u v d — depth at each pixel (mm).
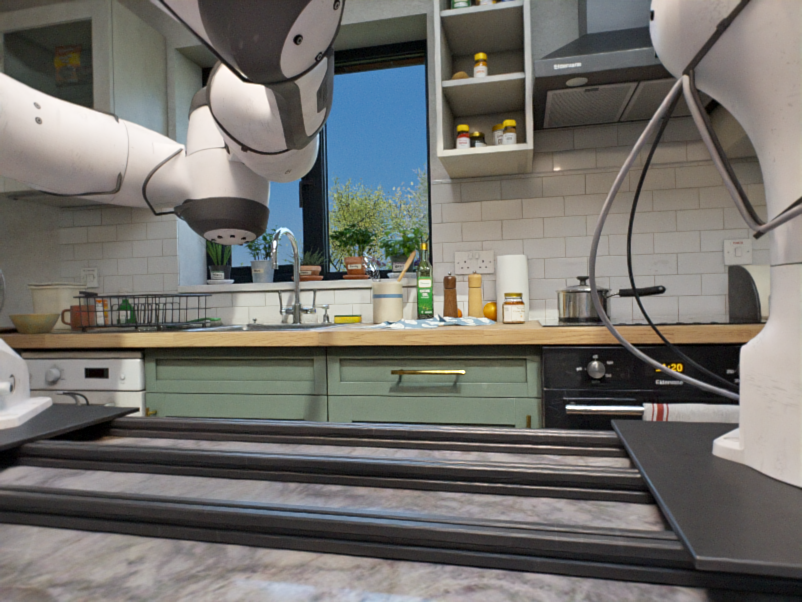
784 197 355
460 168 1877
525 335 1378
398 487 423
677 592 266
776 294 368
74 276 2393
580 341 1349
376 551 308
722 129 1735
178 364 1646
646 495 379
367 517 322
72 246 2394
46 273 2435
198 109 703
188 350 1629
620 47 1488
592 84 1553
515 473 401
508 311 1652
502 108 1931
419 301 1935
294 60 348
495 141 1868
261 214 709
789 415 347
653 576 273
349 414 1521
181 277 2303
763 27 341
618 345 1462
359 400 1515
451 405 1460
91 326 1789
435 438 535
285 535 323
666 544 273
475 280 1817
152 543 336
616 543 278
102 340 1647
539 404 1410
